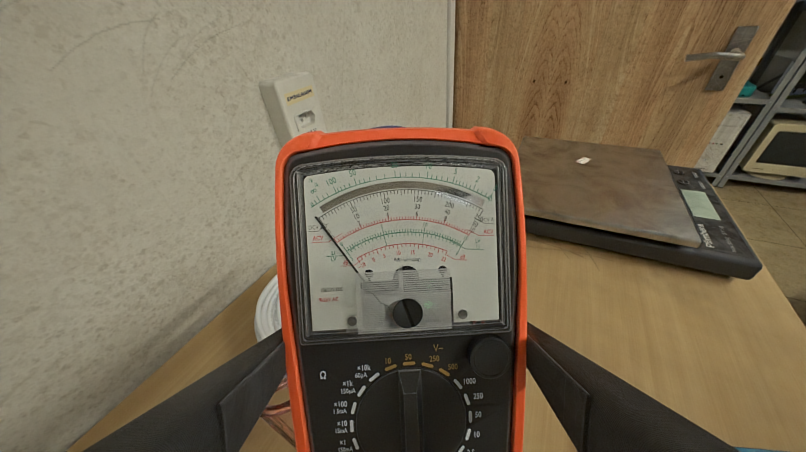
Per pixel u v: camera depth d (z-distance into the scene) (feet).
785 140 5.871
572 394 0.244
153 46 0.911
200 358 1.119
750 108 6.783
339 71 1.693
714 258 1.238
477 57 3.226
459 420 0.340
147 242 1.011
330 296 0.331
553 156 1.868
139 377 1.081
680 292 1.252
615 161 1.774
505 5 2.862
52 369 0.862
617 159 1.793
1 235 0.725
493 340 0.323
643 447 0.179
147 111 0.933
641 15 2.554
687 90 2.738
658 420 0.191
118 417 0.968
